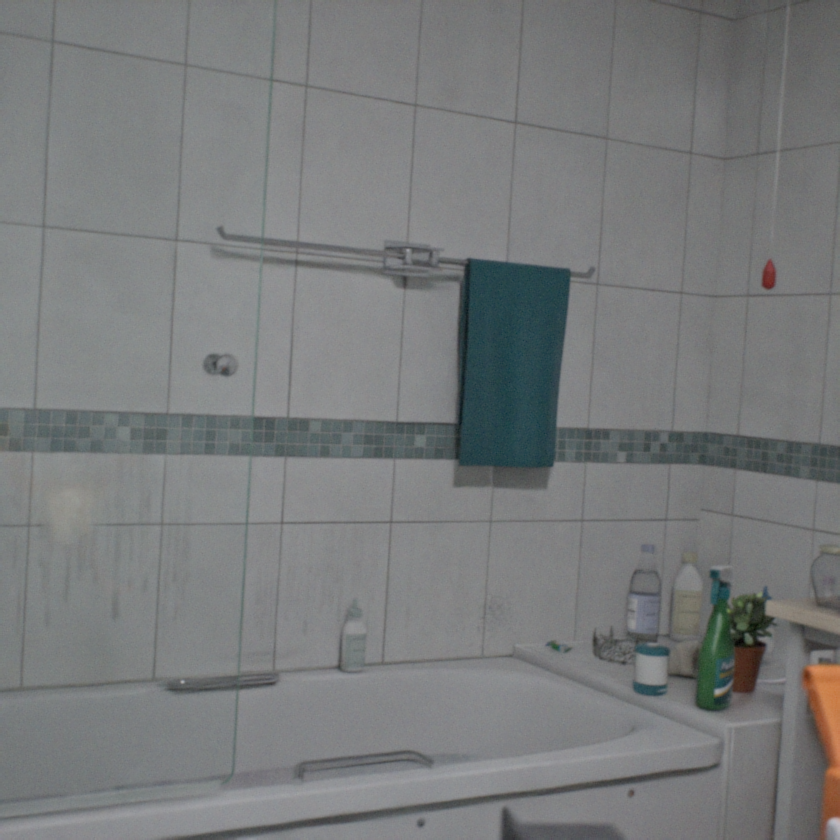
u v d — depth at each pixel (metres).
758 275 3.083
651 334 3.113
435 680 2.770
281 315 2.636
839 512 2.851
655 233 3.099
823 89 2.929
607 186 3.021
